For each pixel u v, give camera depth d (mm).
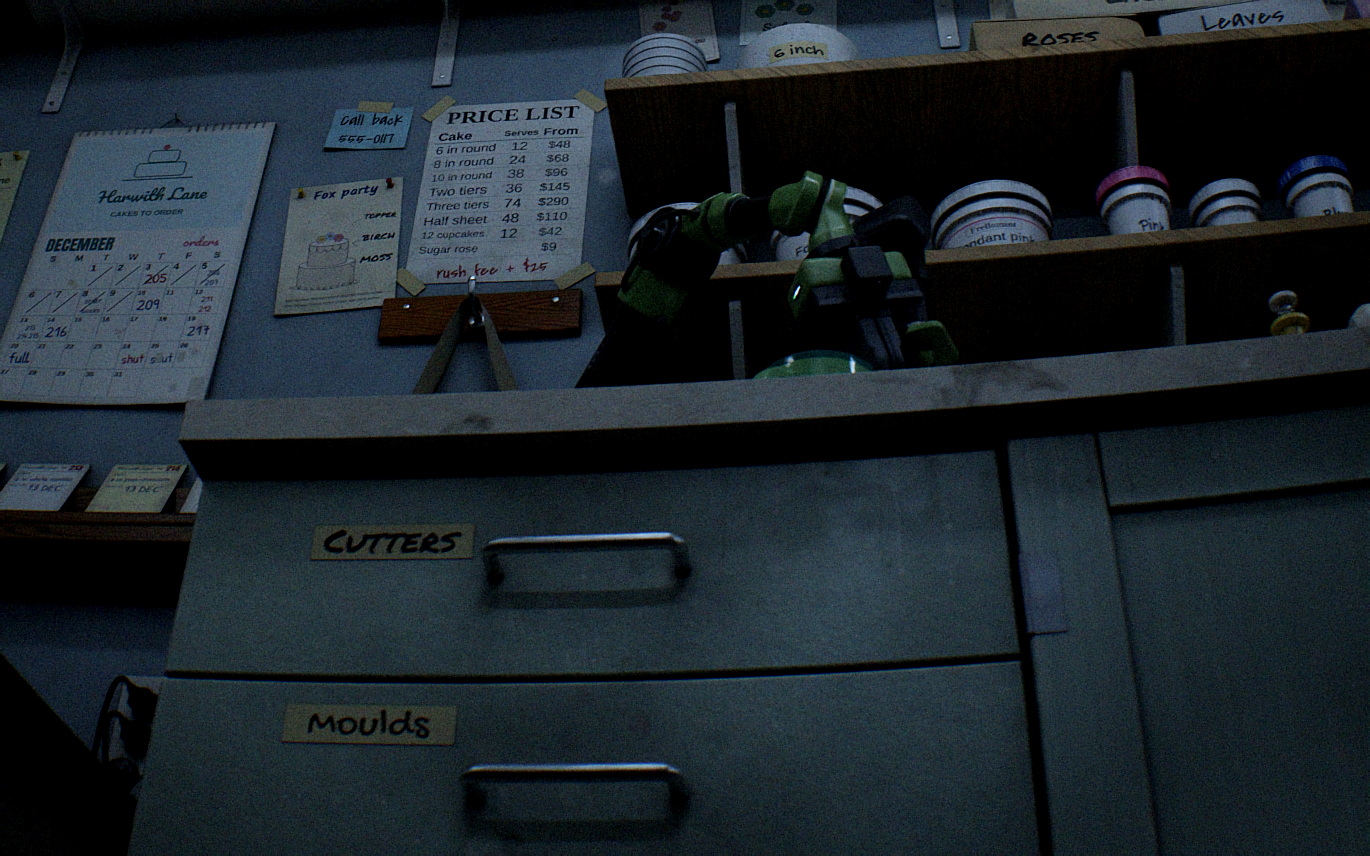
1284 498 885
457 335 1886
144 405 1908
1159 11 1868
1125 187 1703
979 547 902
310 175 2158
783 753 830
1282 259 1593
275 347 1952
